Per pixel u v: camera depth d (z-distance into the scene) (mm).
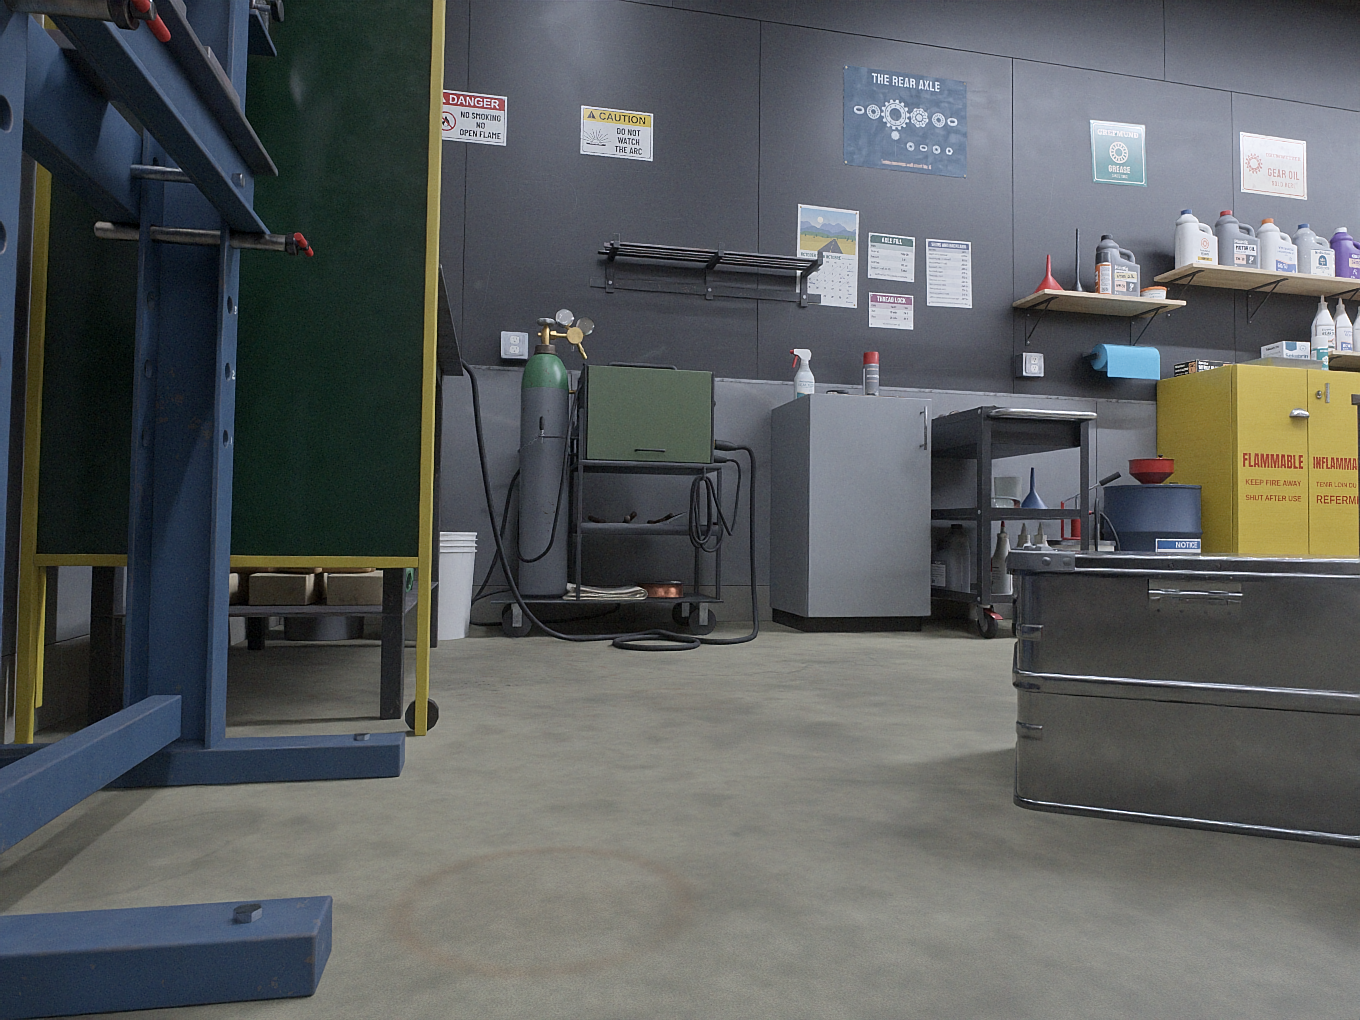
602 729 1613
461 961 736
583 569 3488
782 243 3707
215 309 1305
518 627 2973
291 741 1284
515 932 791
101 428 1451
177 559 1284
